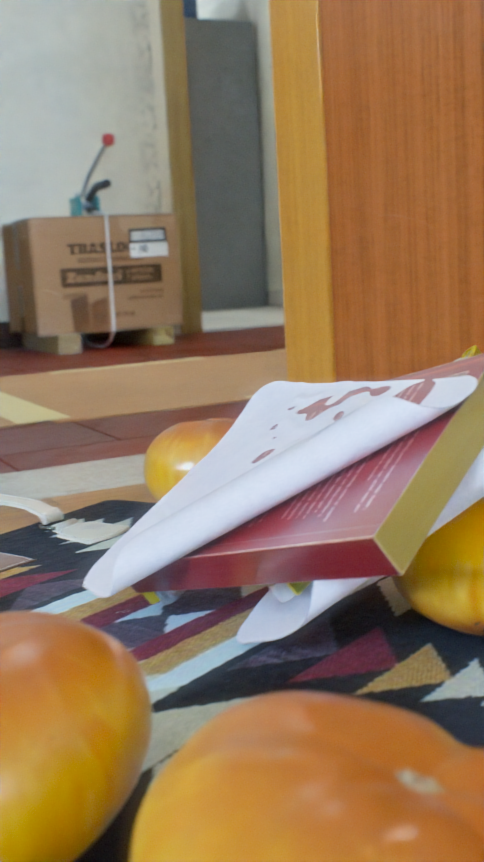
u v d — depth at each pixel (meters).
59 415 1.421
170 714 0.376
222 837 0.197
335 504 0.390
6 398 1.663
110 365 2.201
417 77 0.855
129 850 0.288
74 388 1.762
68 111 2.922
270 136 4.747
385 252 0.918
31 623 0.281
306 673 0.407
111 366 2.140
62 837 0.248
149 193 3.059
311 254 1.087
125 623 0.477
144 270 2.702
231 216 4.787
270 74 4.677
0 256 2.883
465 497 0.393
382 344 0.938
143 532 0.438
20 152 2.875
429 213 0.864
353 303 0.966
